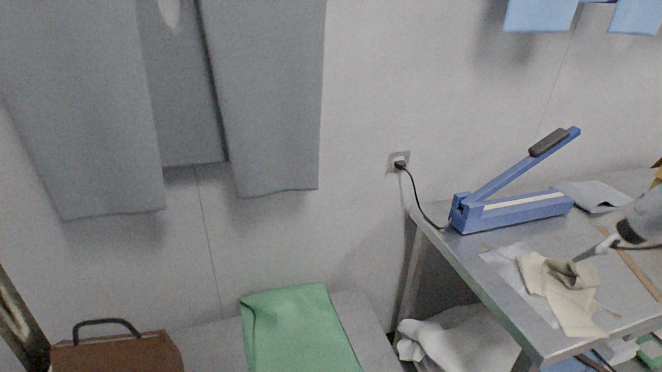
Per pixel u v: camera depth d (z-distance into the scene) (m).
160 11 0.634
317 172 0.854
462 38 0.960
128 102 0.633
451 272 1.521
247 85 0.690
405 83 0.970
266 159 0.786
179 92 0.714
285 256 1.143
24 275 0.875
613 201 1.240
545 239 1.034
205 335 1.066
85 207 0.707
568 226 1.100
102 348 0.809
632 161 1.569
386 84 0.952
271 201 1.016
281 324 1.086
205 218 0.969
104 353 0.806
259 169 0.786
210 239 1.010
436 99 1.033
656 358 1.349
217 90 0.684
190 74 0.704
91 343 0.811
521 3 0.791
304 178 0.849
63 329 0.994
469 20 0.940
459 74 1.017
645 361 1.346
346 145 1.007
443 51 0.961
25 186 0.774
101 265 0.933
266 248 1.098
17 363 0.930
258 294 1.143
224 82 0.676
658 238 0.635
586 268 0.860
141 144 0.674
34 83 0.579
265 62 0.686
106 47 0.584
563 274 0.884
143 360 0.825
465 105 1.082
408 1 0.858
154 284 1.022
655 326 0.951
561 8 0.821
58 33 0.556
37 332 0.968
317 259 1.200
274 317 1.096
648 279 0.908
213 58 0.653
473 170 1.242
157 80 0.688
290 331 1.082
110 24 0.573
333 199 1.091
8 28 0.535
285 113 0.757
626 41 1.180
